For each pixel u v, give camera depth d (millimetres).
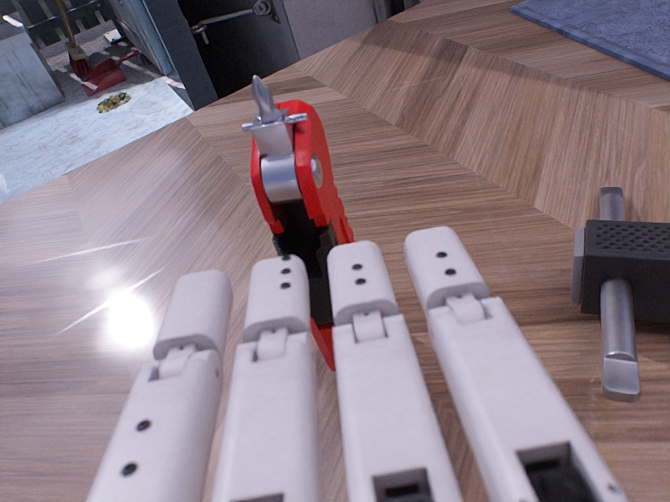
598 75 352
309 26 880
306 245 191
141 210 368
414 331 238
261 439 84
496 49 414
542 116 334
